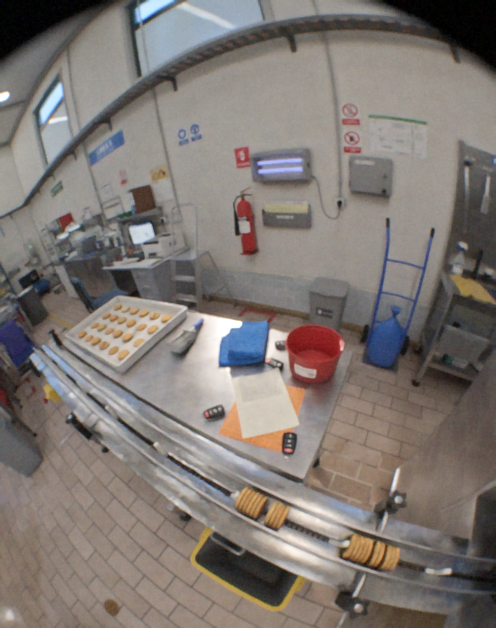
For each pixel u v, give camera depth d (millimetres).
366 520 387
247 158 1564
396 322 1567
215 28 607
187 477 520
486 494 313
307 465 506
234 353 755
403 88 595
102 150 2017
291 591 545
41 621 552
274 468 526
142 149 1852
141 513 1227
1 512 1120
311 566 343
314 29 420
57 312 3935
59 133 2026
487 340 1020
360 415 1546
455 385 1543
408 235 1371
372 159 1063
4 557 834
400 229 1379
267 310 2667
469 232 1026
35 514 1164
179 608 799
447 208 1052
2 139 2050
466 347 1143
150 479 521
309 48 615
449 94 427
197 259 2079
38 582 775
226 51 775
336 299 1759
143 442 603
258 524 387
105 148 1979
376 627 356
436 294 1457
